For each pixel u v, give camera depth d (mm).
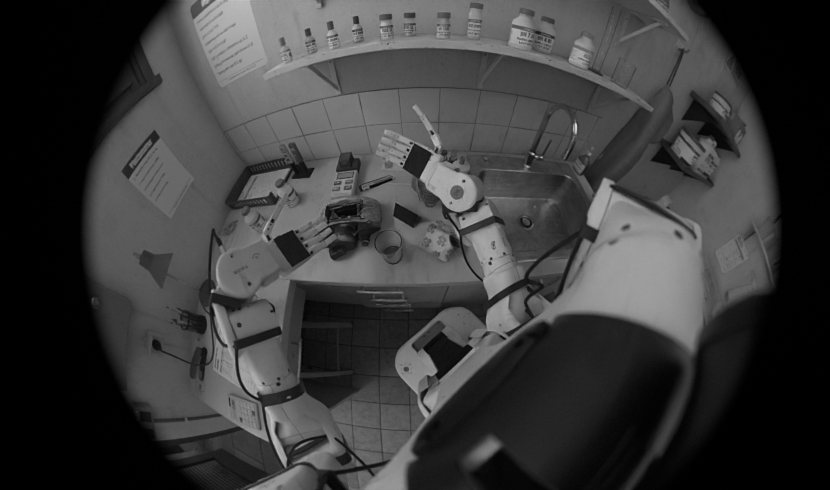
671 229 64
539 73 520
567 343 65
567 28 345
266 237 321
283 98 545
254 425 262
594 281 87
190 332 362
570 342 64
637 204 129
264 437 256
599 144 759
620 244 87
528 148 831
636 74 387
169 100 213
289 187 634
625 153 666
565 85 540
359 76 540
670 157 601
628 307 57
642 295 55
